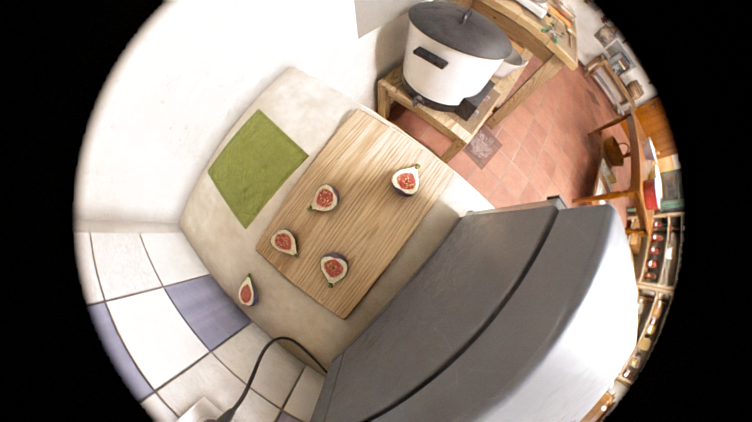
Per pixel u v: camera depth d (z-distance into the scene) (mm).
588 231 74
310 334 348
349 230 339
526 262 120
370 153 346
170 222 336
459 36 377
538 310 80
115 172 116
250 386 179
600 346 54
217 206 360
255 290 340
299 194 342
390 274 354
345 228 340
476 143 1221
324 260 311
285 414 186
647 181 378
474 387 75
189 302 236
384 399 123
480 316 124
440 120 757
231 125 370
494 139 1223
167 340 134
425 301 224
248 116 370
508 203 1202
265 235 339
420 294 252
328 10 298
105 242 94
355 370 215
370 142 347
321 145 365
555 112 1243
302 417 199
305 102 370
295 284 337
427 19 382
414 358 148
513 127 1229
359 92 769
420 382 116
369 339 271
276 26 248
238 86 305
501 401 56
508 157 1217
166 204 300
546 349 59
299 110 369
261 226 358
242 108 364
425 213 342
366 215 341
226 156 364
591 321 55
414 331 189
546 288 85
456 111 733
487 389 67
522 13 358
